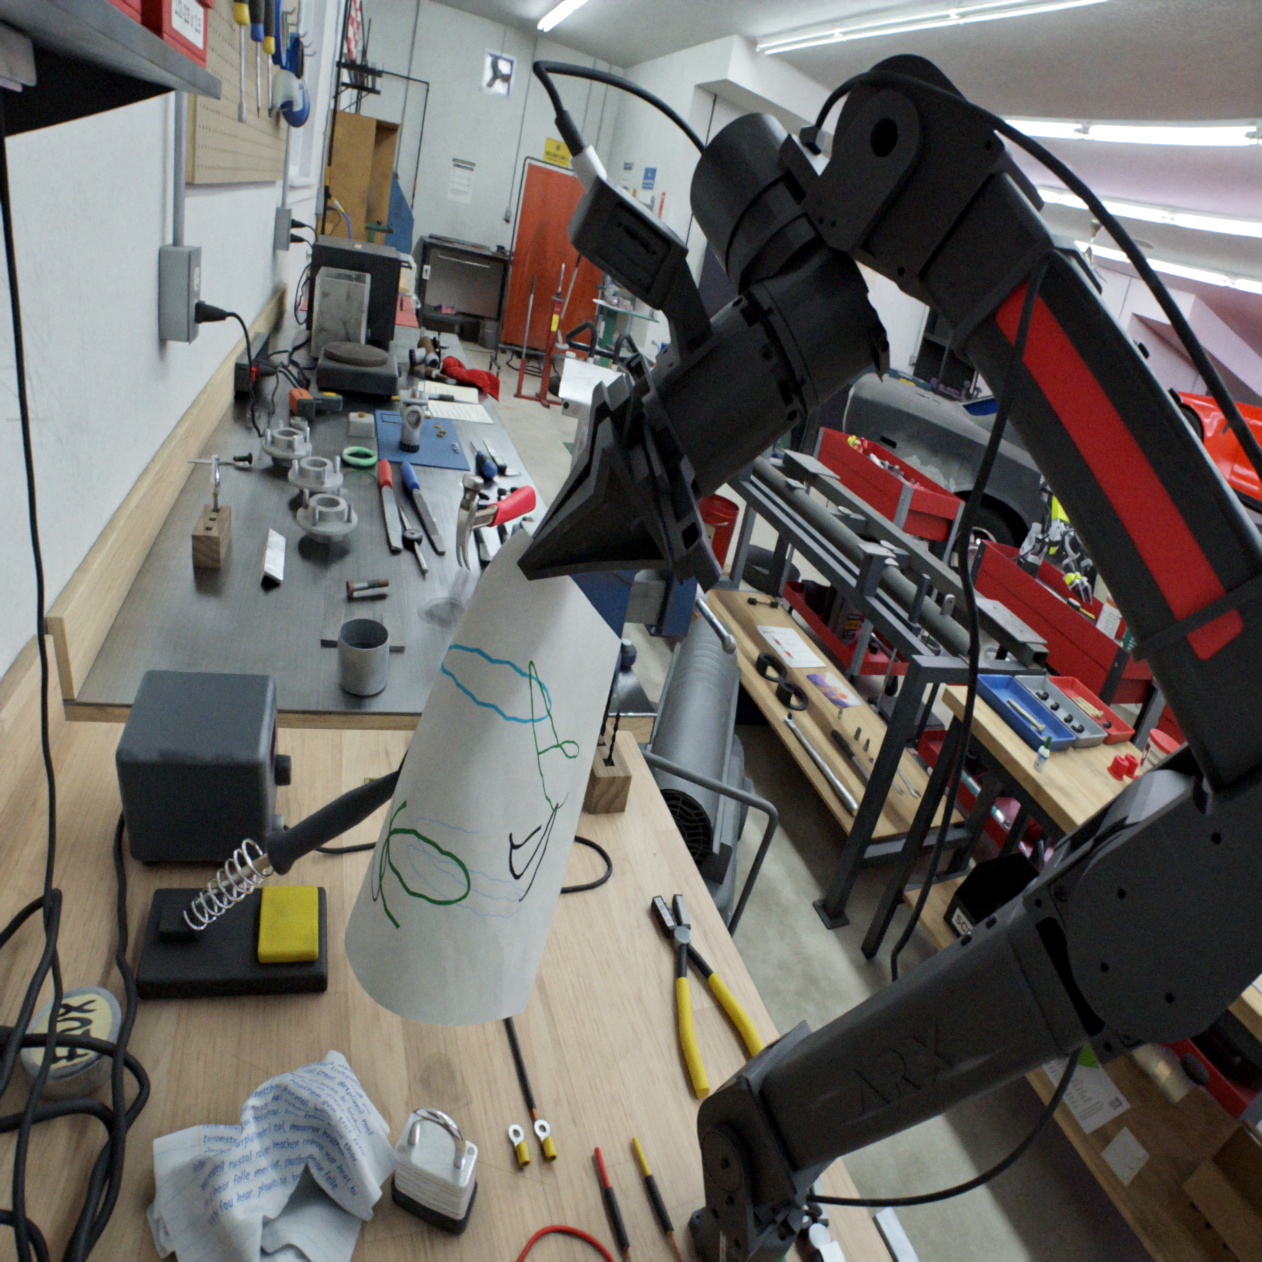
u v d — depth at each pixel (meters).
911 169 0.237
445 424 1.698
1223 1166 1.324
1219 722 0.183
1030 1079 1.492
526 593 0.358
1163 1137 1.404
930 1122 1.595
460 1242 0.378
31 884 0.449
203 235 1.103
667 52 6.610
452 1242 0.376
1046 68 3.691
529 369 7.592
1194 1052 1.713
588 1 5.669
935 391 8.151
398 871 0.351
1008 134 0.197
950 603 2.038
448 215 7.775
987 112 0.203
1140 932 0.192
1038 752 1.514
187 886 0.504
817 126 0.292
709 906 0.680
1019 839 2.167
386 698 0.789
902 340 8.258
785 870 2.257
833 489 2.965
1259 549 0.162
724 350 0.299
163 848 0.495
